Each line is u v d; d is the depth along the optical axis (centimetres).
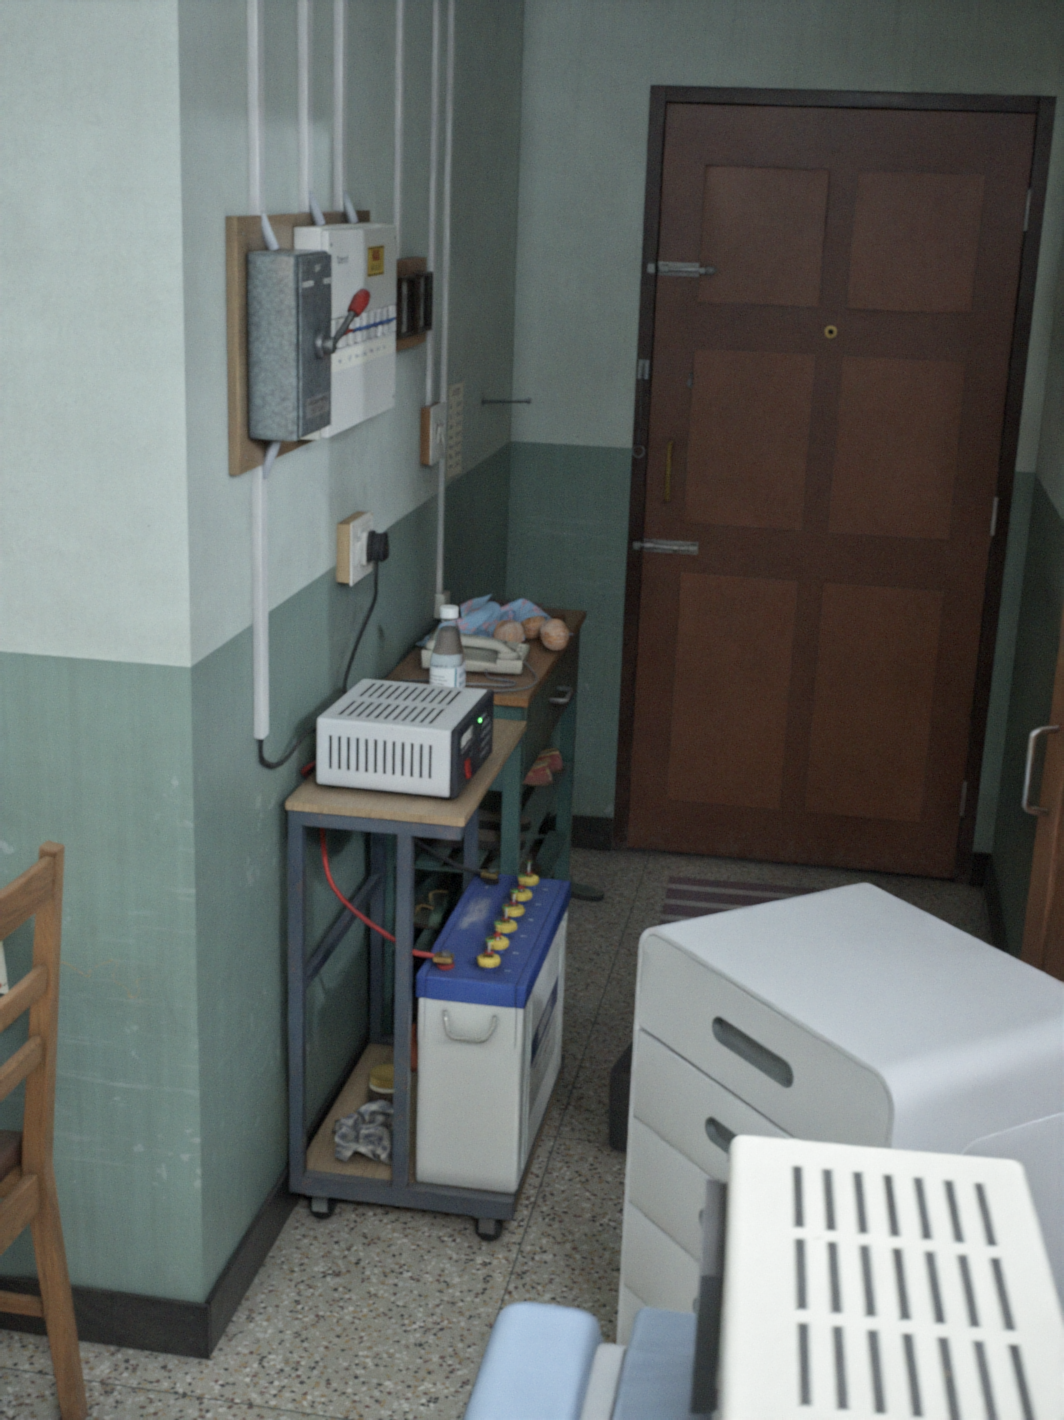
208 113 248.1
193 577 257.5
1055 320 451.1
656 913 475.1
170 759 264.0
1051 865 266.6
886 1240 68.5
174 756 263.7
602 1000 423.7
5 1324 296.2
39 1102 260.1
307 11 281.8
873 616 486.3
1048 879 267.5
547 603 501.6
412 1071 366.8
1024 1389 60.2
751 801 506.8
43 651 262.8
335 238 286.7
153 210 242.0
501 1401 76.7
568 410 485.7
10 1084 248.3
